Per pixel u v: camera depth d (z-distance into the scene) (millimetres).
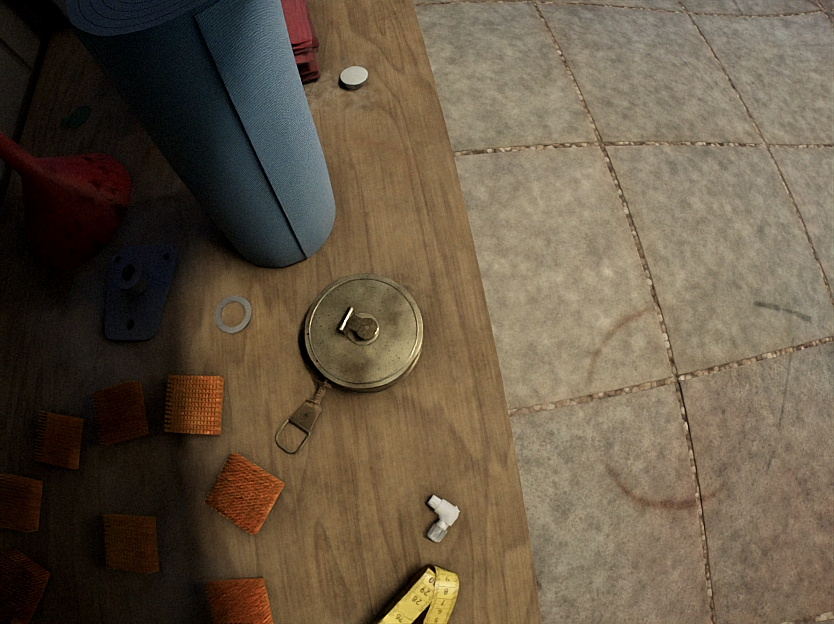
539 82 772
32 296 429
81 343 414
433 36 805
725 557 545
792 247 685
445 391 402
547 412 612
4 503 352
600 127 745
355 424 394
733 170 727
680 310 651
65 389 400
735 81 799
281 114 269
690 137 746
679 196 707
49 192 382
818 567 534
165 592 349
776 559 540
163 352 411
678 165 726
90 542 359
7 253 446
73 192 400
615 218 693
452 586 332
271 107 256
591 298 656
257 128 259
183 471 381
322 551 364
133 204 458
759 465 581
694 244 682
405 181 459
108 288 424
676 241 683
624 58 801
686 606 528
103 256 441
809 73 816
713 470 583
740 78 803
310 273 432
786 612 519
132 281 407
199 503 374
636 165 723
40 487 369
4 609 327
